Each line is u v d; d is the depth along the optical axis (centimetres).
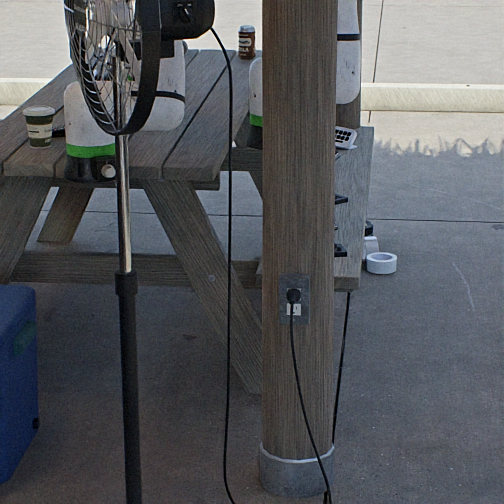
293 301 326.1
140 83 269.4
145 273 409.7
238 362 411.6
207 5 288.7
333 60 323.2
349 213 436.4
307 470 351.2
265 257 339.1
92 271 411.2
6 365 353.5
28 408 378.4
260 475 361.3
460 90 773.4
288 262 334.2
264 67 324.4
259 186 539.1
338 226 423.5
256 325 407.2
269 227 334.8
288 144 325.0
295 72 319.2
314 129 324.1
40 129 393.1
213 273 403.3
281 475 352.4
